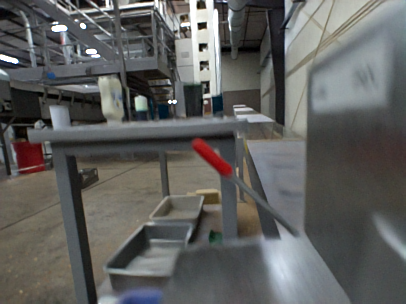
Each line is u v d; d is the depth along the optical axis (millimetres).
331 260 272
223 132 486
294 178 875
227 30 16233
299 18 8520
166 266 839
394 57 158
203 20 8188
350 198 223
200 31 8263
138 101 1059
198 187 2913
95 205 2411
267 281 276
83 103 5895
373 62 177
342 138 235
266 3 10693
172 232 1021
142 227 1007
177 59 10020
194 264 339
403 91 151
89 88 8593
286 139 1615
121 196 2687
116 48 10363
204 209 1391
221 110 750
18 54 18388
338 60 238
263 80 17972
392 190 164
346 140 227
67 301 1070
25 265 1380
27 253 1516
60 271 1301
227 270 311
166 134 501
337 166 248
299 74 8736
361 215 205
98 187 3160
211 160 400
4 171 4949
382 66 167
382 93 168
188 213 1333
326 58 267
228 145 519
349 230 227
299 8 8171
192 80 10100
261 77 19098
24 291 1153
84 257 630
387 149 168
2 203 2649
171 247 969
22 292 1147
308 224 351
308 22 7590
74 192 599
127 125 508
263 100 18434
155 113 11652
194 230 1101
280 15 10711
